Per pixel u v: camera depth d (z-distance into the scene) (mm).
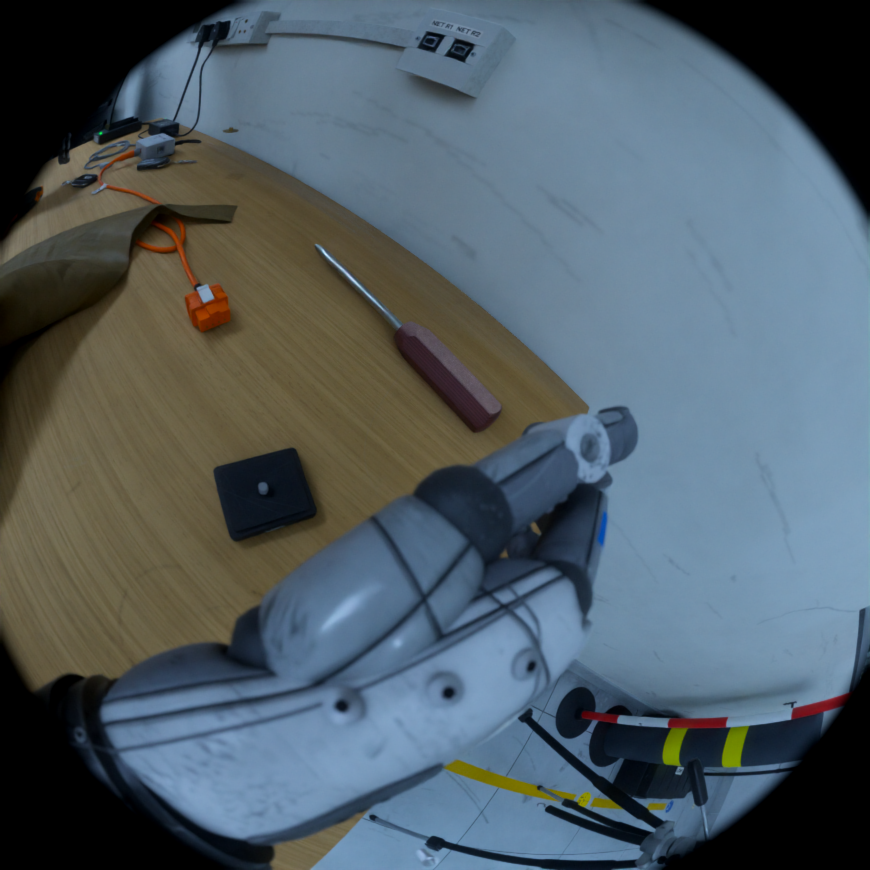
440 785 623
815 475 225
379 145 288
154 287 190
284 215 297
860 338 123
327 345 241
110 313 162
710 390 276
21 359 103
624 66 122
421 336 248
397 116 253
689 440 323
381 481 210
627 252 249
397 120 257
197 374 183
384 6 135
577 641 53
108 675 80
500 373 314
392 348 268
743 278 193
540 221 275
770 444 255
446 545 53
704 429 304
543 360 376
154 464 147
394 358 264
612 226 241
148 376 164
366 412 229
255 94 272
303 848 71
